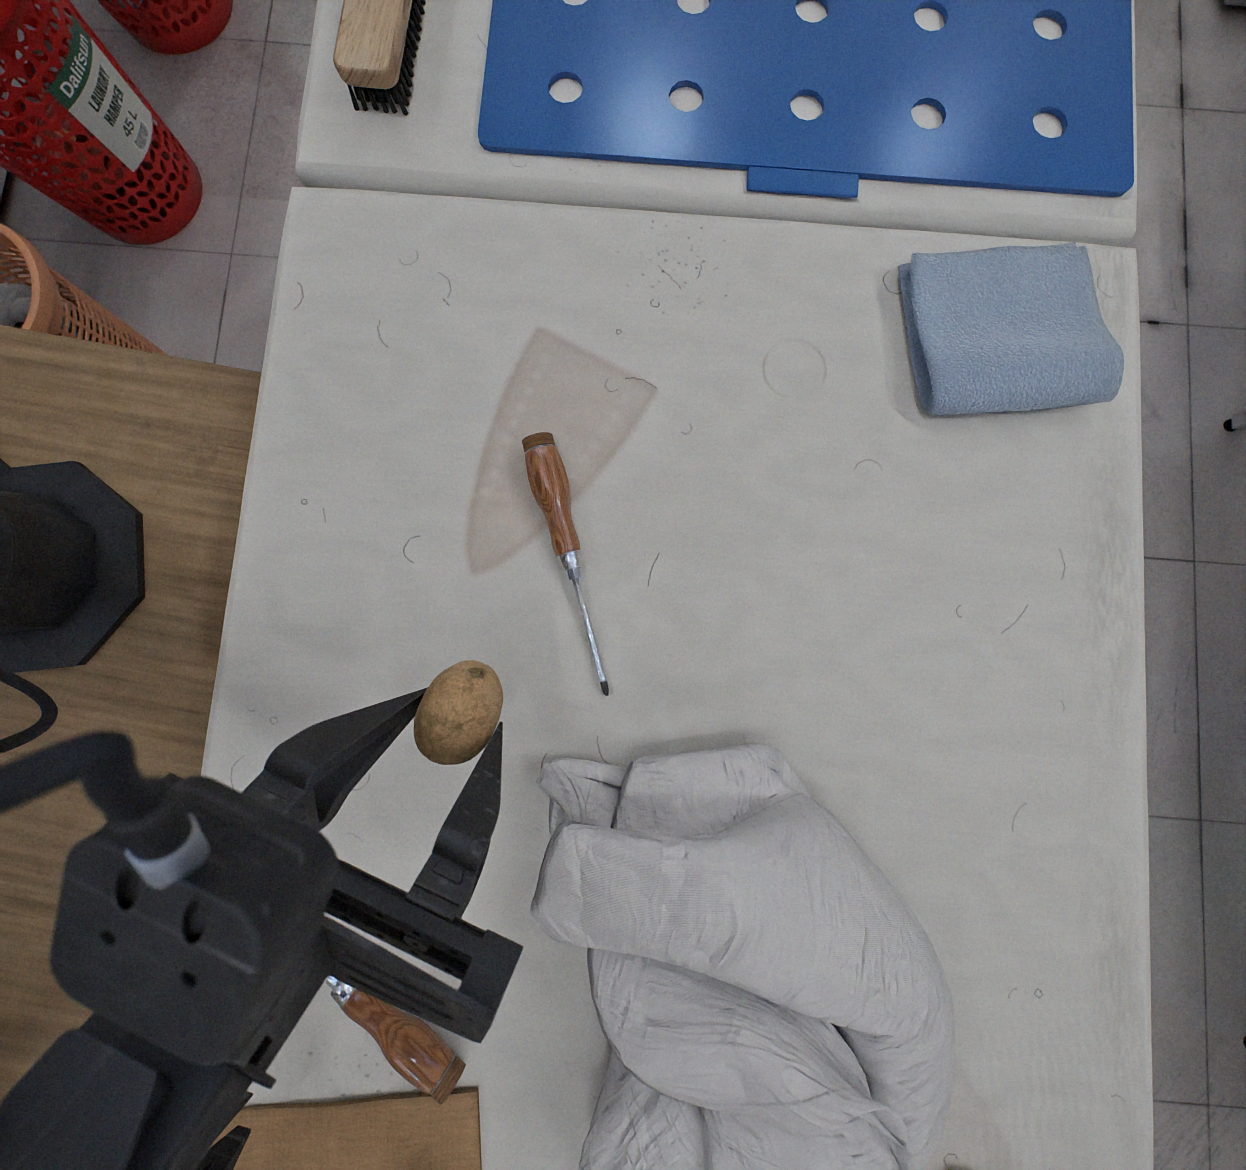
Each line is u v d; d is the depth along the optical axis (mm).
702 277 496
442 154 507
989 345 453
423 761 452
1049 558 471
